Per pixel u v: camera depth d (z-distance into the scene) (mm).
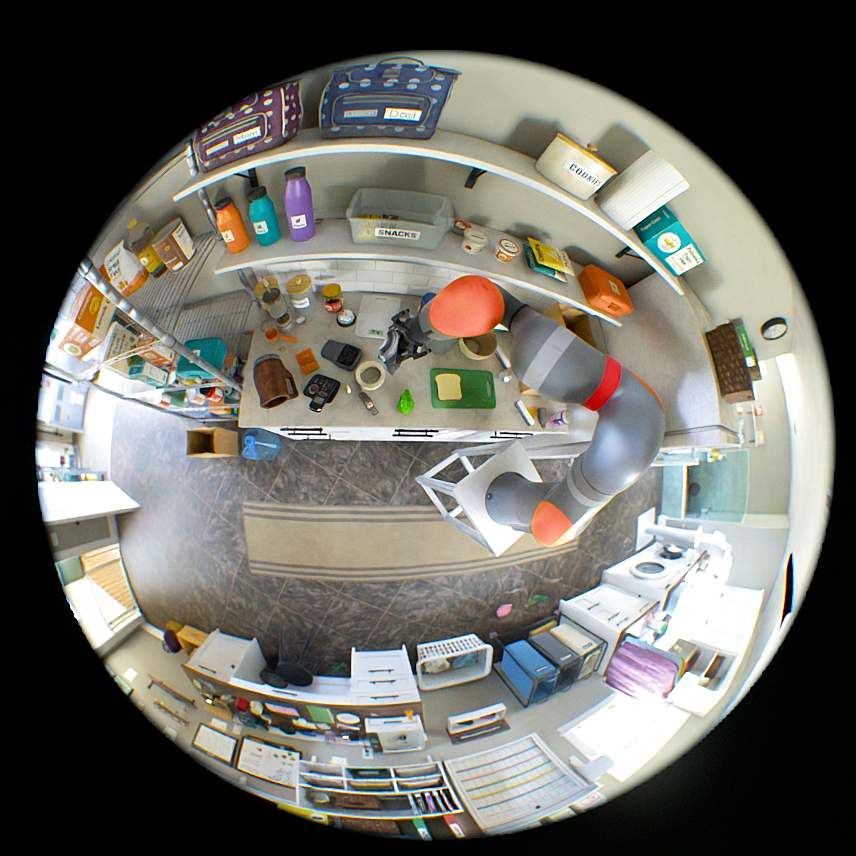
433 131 182
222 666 815
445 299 419
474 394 1021
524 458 1088
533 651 1528
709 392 451
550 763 437
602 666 1296
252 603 1419
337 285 793
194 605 1210
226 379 692
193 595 1229
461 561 1894
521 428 1078
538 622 1925
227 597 1352
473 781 410
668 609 1320
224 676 729
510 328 494
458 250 556
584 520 552
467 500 1006
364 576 1696
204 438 1369
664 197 158
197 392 914
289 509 1601
